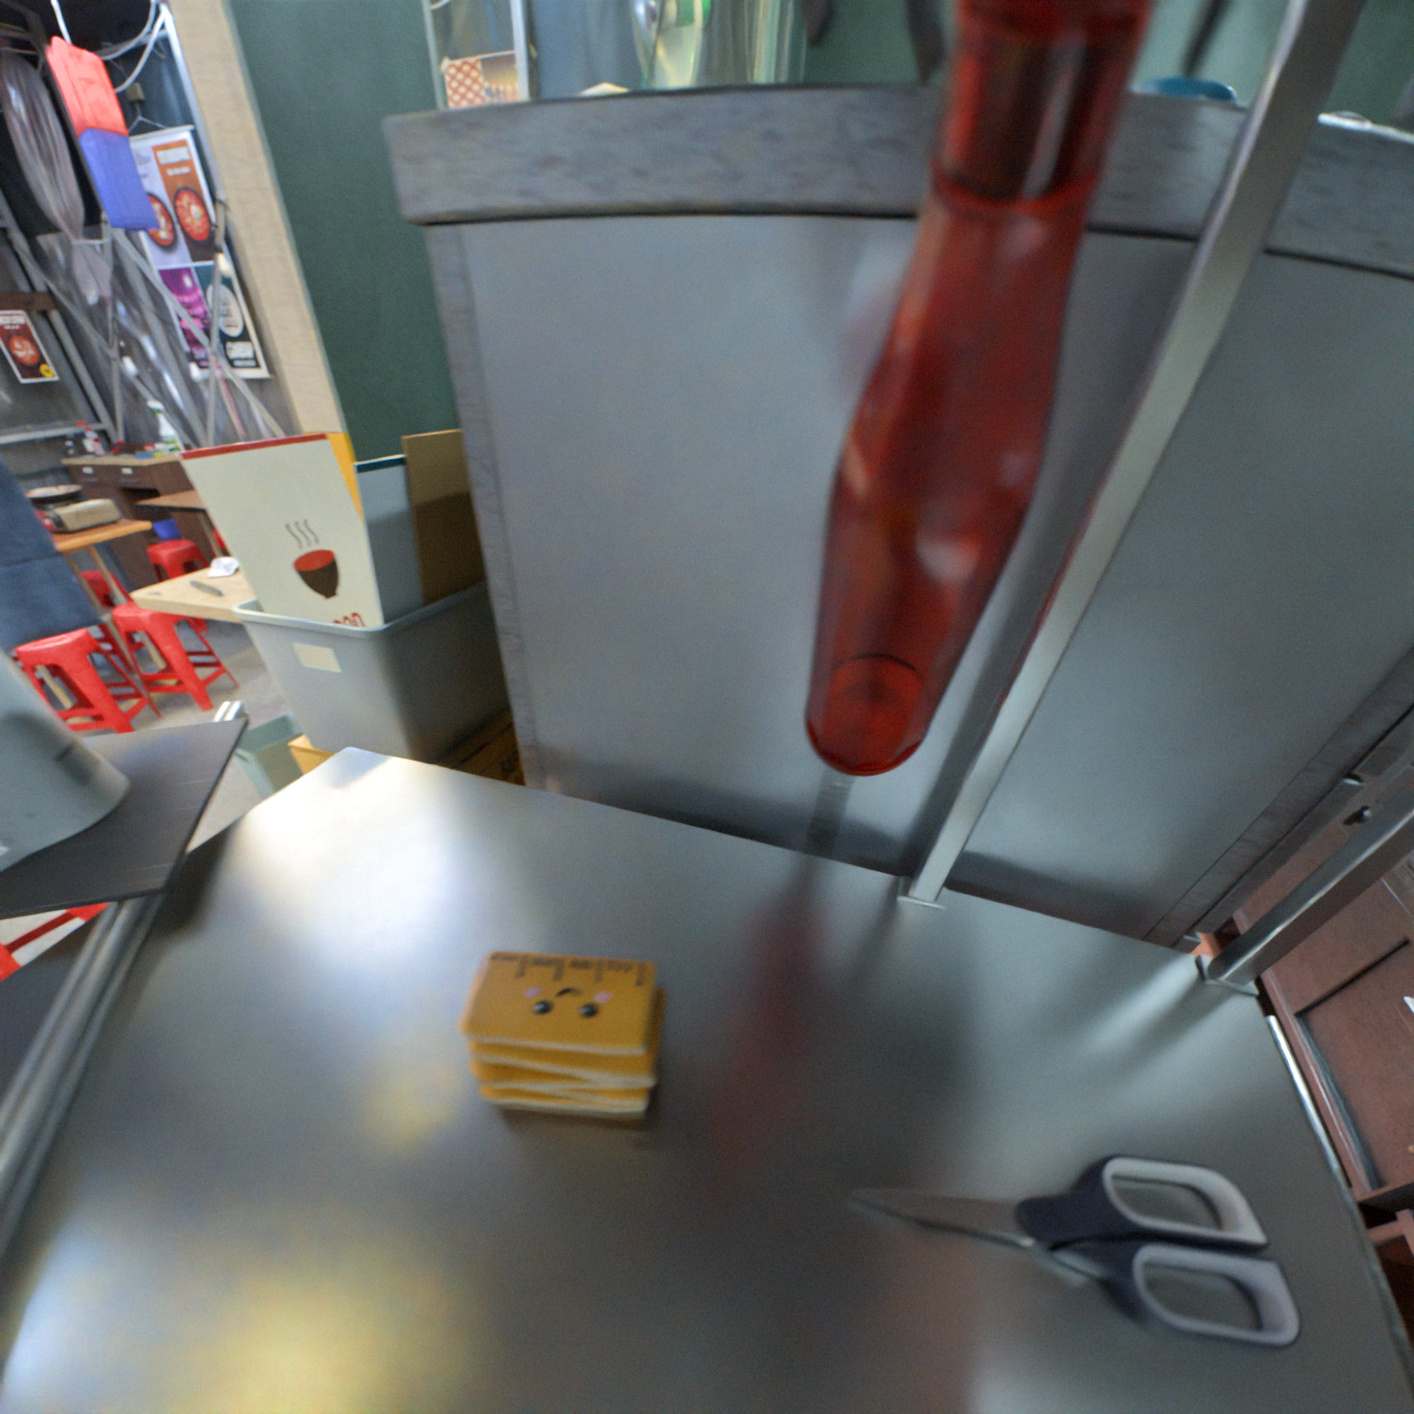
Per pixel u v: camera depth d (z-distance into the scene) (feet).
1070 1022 1.200
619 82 6.436
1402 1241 4.064
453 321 1.056
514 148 0.841
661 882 1.461
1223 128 0.600
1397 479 0.772
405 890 1.412
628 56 6.251
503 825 1.608
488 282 0.998
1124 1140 1.019
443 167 0.883
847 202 0.777
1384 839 0.957
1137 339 0.783
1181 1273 0.868
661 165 0.808
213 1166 0.937
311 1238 0.869
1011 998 1.239
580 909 1.383
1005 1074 1.107
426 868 1.471
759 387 0.988
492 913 1.365
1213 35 0.271
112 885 1.268
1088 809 1.323
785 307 0.898
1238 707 1.069
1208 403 0.801
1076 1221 0.871
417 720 2.338
